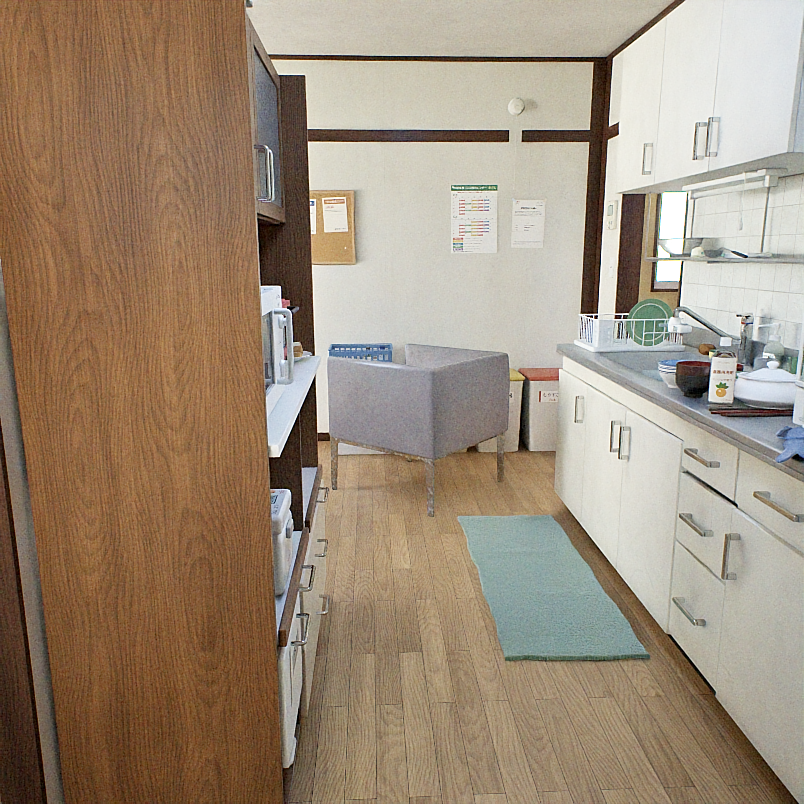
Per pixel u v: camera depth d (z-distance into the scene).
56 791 1.417
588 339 3.245
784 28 1.921
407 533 3.206
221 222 1.210
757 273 2.710
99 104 1.161
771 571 1.617
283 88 2.263
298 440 1.906
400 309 4.620
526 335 4.700
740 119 2.144
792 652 1.544
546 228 4.559
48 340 1.237
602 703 2.004
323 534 2.496
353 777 1.728
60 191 1.186
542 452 4.486
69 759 1.412
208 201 1.202
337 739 1.860
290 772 1.641
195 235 1.212
